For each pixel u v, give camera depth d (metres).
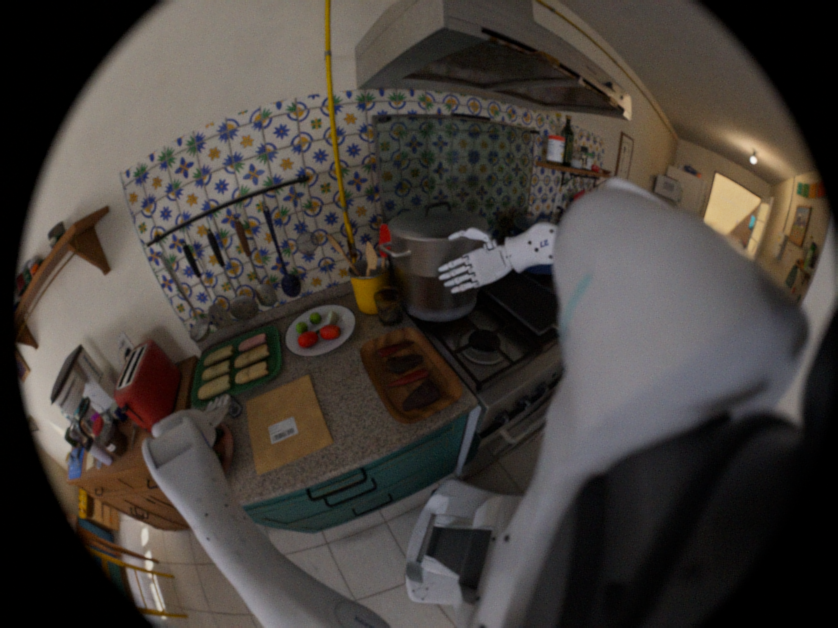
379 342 0.685
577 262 0.093
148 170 0.285
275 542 0.762
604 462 0.061
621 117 0.481
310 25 0.294
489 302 0.825
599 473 0.064
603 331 0.058
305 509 0.561
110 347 0.380
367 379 0.601
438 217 0.620
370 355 0.658
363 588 0.647
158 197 0.351
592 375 0.057
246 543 0.126
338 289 0.866
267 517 0.490
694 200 1.840
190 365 0.617
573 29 0.526
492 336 0.712
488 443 0.720
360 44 0.375
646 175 1.752
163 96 0.184
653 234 0.053
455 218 0.618
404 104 0.599
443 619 0.520
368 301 0.761
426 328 0.782
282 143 0.503
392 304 0.692
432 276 0.626
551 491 0.074
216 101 0.313
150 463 0.117
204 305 0.611
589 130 1.020
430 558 0.486
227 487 0.181
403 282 0.690
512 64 0.332
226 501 0.157
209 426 0.288
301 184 0.607
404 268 0.652
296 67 0.376
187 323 0.594
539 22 0.485
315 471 0.409
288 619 0.071
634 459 0.051
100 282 0.288
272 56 0.315
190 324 0.603
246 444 0.432
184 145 0.328
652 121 1.296
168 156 0.311
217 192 0.472
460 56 0.320
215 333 0.670
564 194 1.224
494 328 0.772
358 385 0.587
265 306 0.753
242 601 0.383
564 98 0.522
